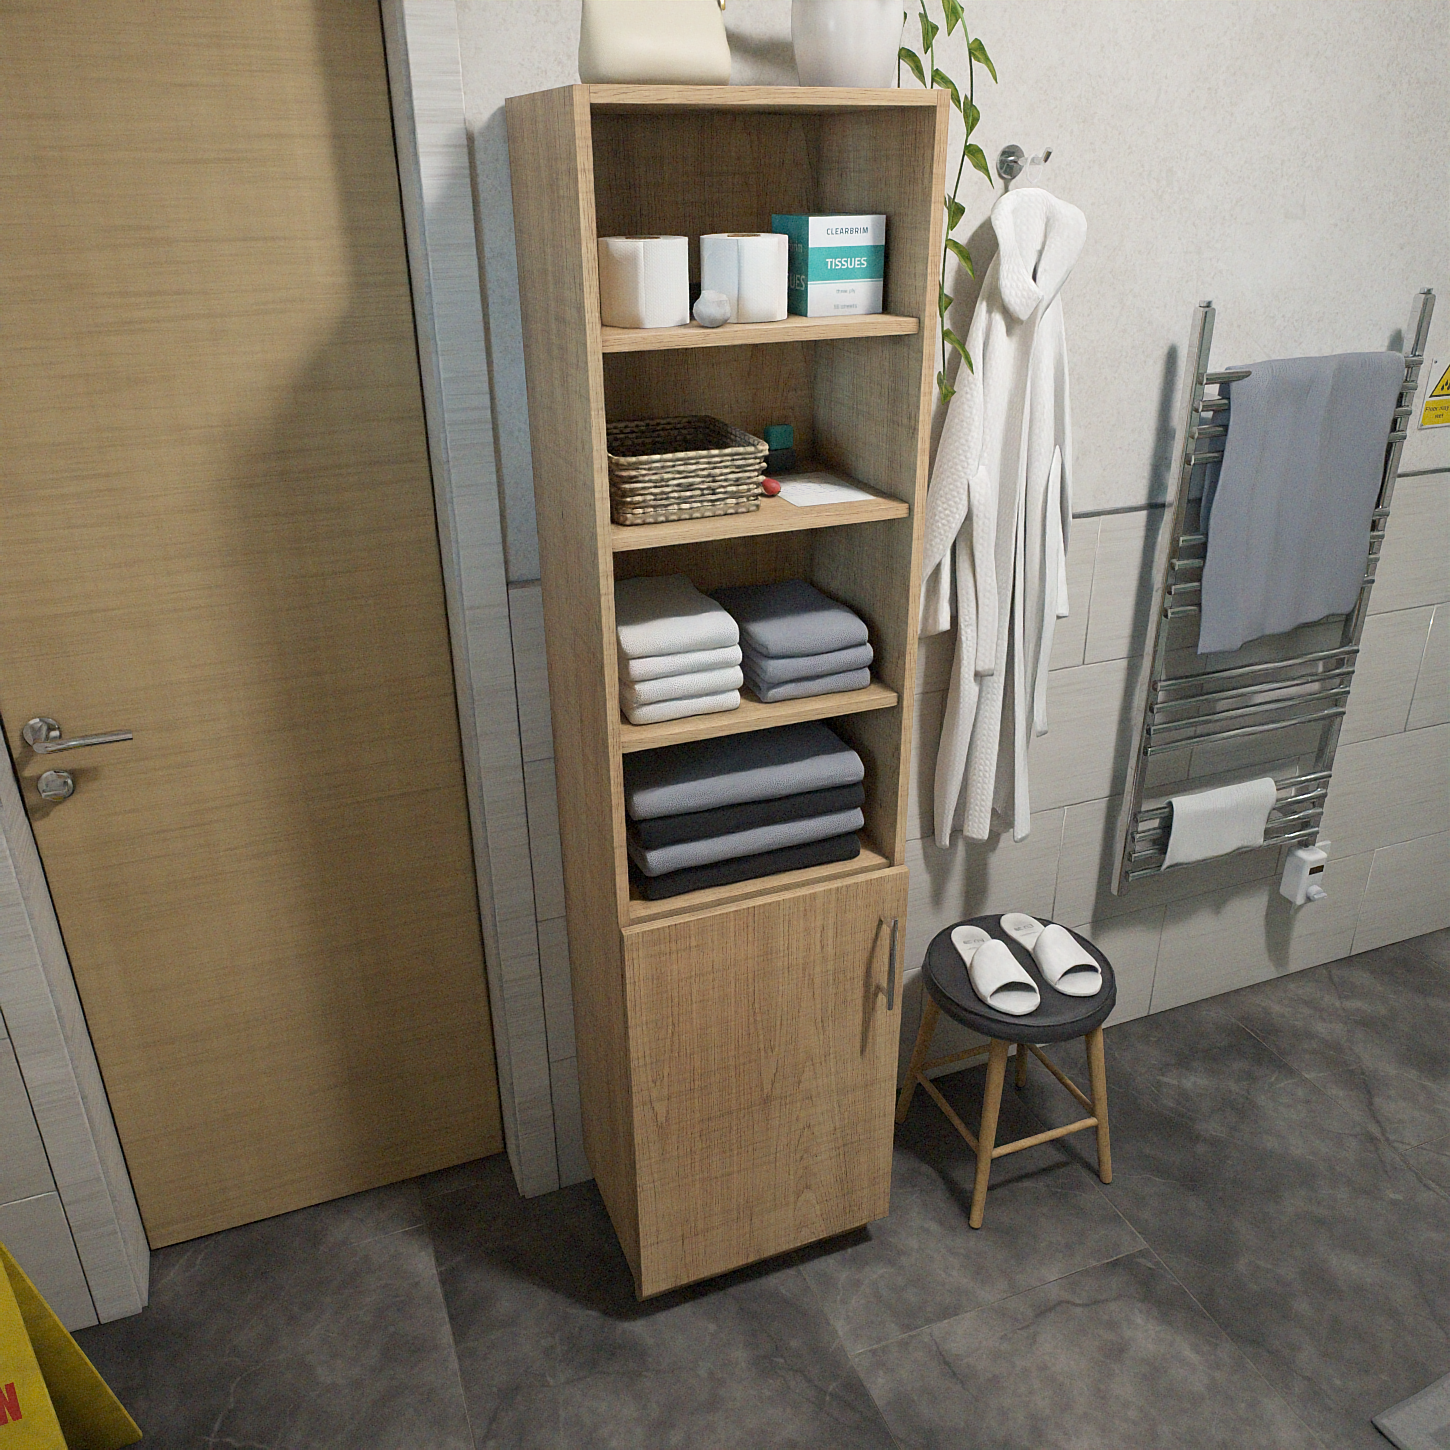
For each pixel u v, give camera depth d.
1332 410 2.169
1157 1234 2.231
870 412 1.723
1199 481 2.266
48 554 1.707
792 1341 2.035
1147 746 2.338
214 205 1.619
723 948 1.796
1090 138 1.920
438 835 2.097
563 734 1.878
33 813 1.834
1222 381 2.059
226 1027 2.089
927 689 2.204
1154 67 1.914
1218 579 2.216
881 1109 2.056
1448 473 2.481
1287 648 2.504
